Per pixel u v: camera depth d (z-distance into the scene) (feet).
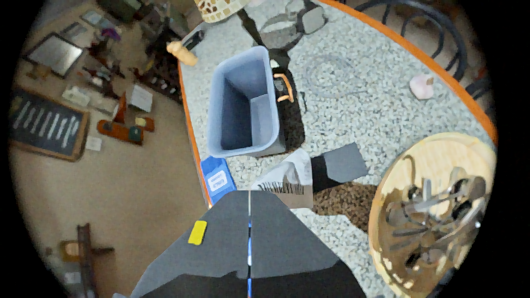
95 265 1.433
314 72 1.171
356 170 0.596
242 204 0.250
